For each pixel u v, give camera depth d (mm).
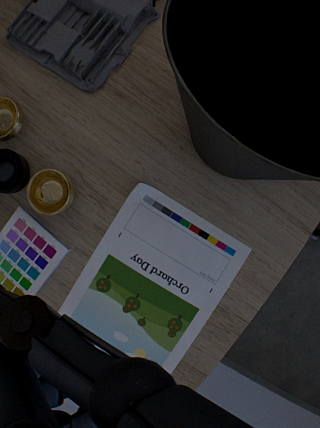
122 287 586
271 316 1481
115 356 74
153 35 616
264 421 971
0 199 579
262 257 607
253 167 385
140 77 610
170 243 596
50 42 580
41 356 70
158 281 591
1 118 565
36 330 74
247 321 598
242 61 510
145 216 596
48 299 576
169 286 592
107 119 601
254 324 1473
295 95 514
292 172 312
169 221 598
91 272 584
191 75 498
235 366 1405
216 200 607
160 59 614
